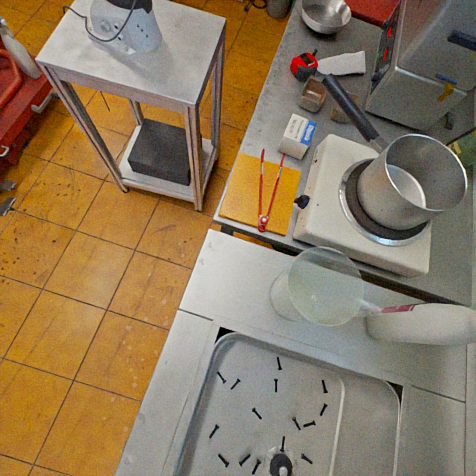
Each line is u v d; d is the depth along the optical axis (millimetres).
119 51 769
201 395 578
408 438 452
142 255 1362
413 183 512
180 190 1337
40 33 1703
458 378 495
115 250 1351
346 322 499
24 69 1320
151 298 1304
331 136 546
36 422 1097
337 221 486
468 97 738
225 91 1762
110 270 1318
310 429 589
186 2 1968
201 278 488
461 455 455
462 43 468
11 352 1159
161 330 1266
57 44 752
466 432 465
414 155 478
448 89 524
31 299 1232
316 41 724
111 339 1226
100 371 1182
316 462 571
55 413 1114
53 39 755
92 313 1249
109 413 1139
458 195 423
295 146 564
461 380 495
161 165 1252
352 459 527
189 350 448
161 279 1338
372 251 478
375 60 703
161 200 1467
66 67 732
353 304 511
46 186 1404
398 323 415
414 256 485
